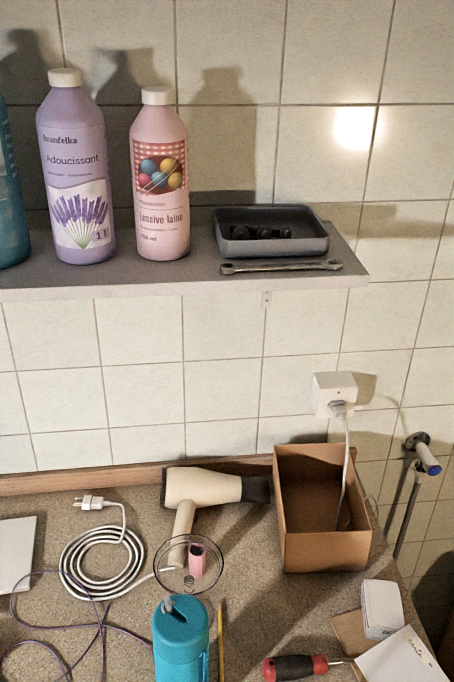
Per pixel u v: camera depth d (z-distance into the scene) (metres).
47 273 0.786
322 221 0.966
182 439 1.196
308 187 0.934
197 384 1.123
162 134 0.730
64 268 0.800
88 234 0.783
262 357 1.108
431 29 0.830
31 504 1.181
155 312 1.023
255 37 0.806
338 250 0.871
